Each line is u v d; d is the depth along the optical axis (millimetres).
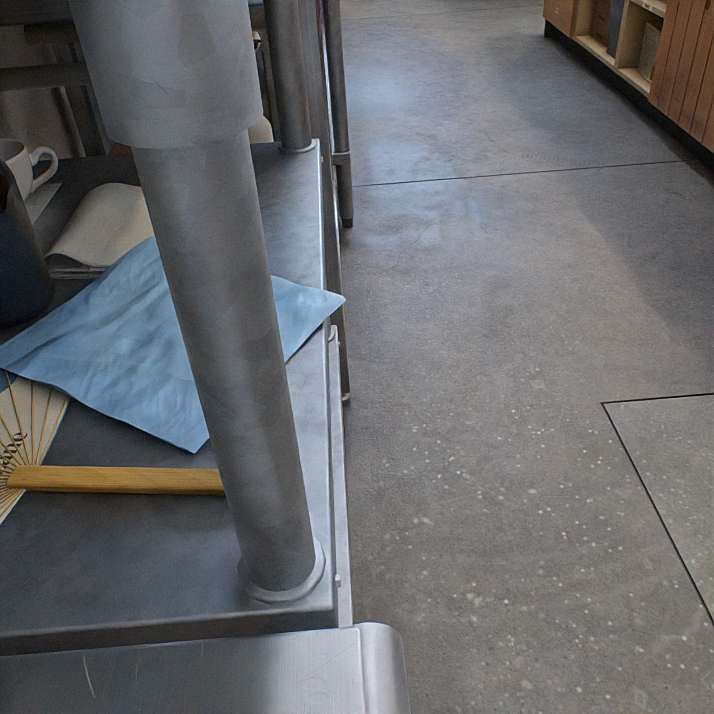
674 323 1445
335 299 603
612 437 1193
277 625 379
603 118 2426
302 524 357
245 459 310
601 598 951
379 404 1296
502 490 1114
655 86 2202
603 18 2761
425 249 1755
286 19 798
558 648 898
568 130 2353
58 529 425
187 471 445
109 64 200
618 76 2638
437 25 3672
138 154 227
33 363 553
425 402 1293
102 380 532
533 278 1616
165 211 235
